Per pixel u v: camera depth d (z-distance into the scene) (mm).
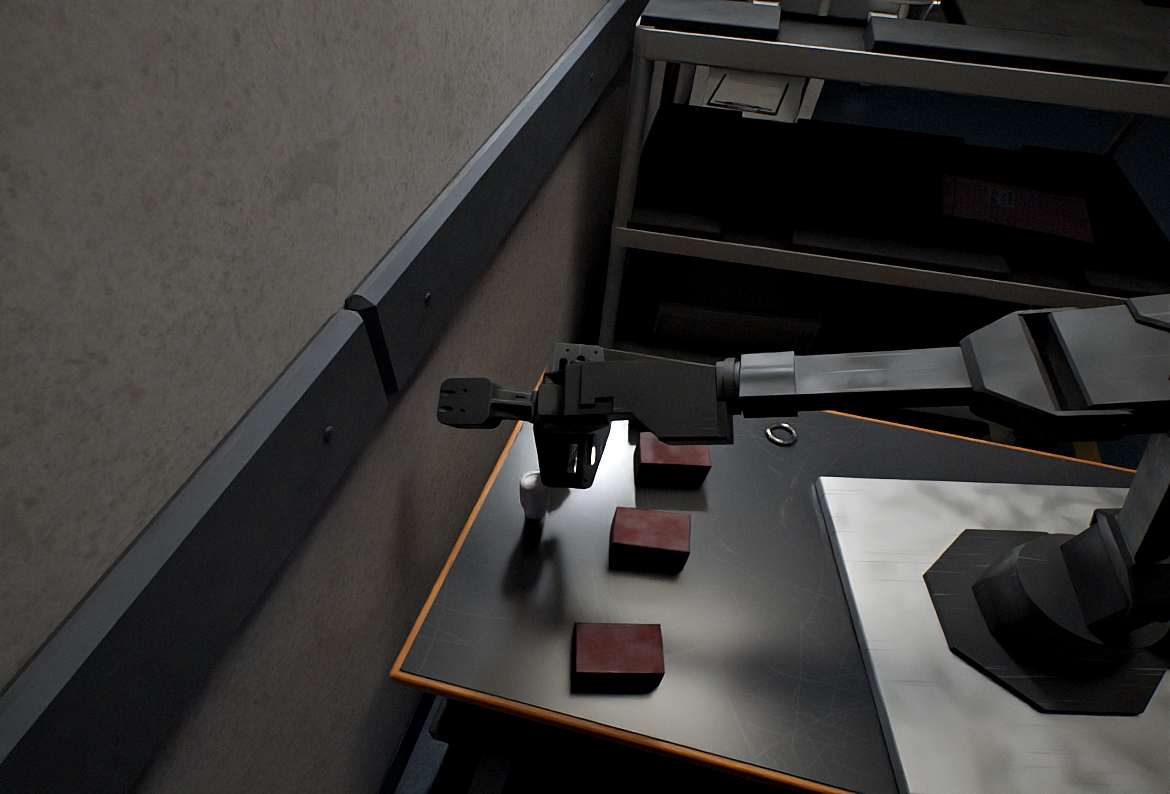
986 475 817
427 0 455
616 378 473
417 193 521
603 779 834
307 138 370
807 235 1087
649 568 711
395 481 644
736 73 2471
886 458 830
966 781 565
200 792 450
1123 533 540
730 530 748
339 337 425
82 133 243
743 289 1450
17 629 274
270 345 389
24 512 262
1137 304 397
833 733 604
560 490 777
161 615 324
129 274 280
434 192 551
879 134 1362
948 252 1069
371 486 590
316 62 359
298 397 391
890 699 609
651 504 768
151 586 311
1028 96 821
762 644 658
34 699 268
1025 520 752
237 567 377
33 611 279
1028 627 609
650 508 764
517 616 669
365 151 431
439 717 876
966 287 1066
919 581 694
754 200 1209
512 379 1000
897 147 1324
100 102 246
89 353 271
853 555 712
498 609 673
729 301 1418
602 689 623
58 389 262
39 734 270
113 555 314
